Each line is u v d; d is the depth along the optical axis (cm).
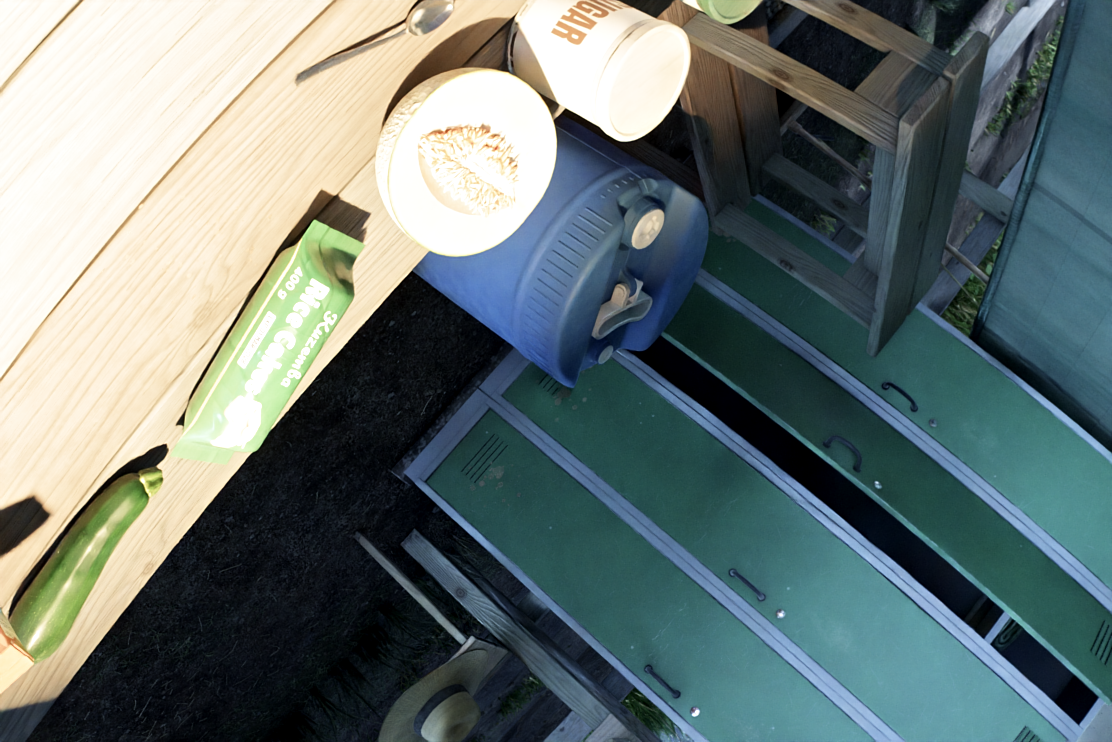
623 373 239.5
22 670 60.0
